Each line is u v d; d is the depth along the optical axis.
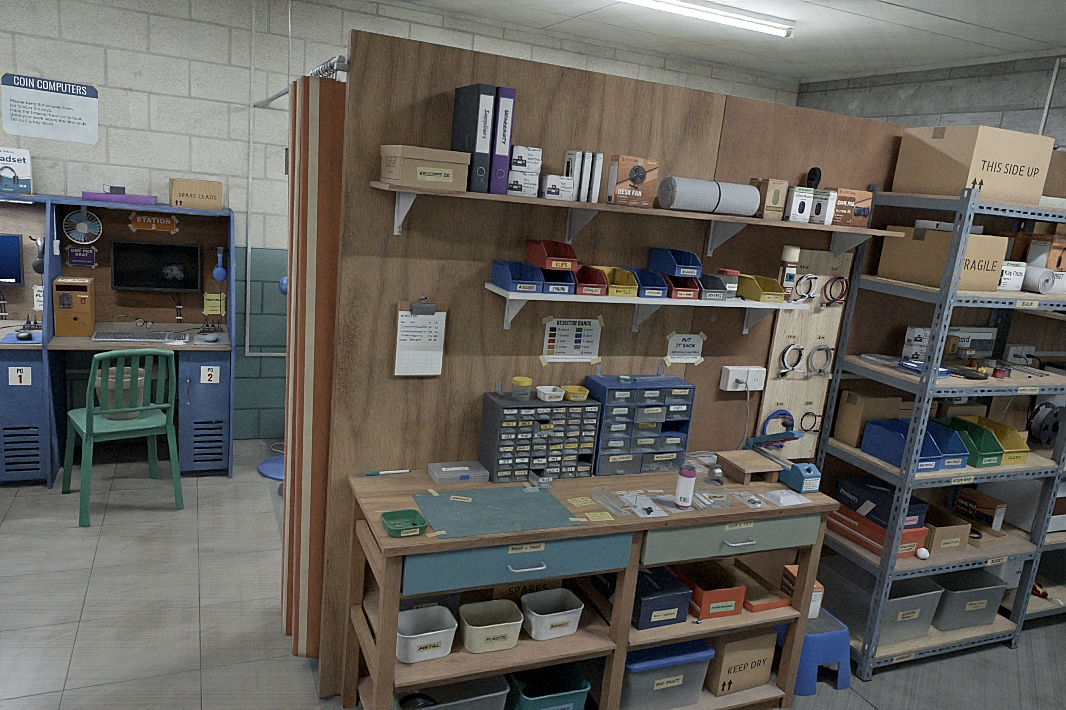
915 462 2.783
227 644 2.793
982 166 2.650
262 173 4.467
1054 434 3.458
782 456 3.084
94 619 2.864
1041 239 3.003
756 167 2.734
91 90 4.045
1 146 3.954
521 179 2.203
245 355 4.663
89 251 4.192
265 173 4.475
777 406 3.010
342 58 2.131
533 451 2.512
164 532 3.549
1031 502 3.371
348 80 2.144
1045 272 2.920
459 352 2.452
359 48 2.118
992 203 2.622
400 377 2.393
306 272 2.316
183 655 2.709
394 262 2.299
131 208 3.951
